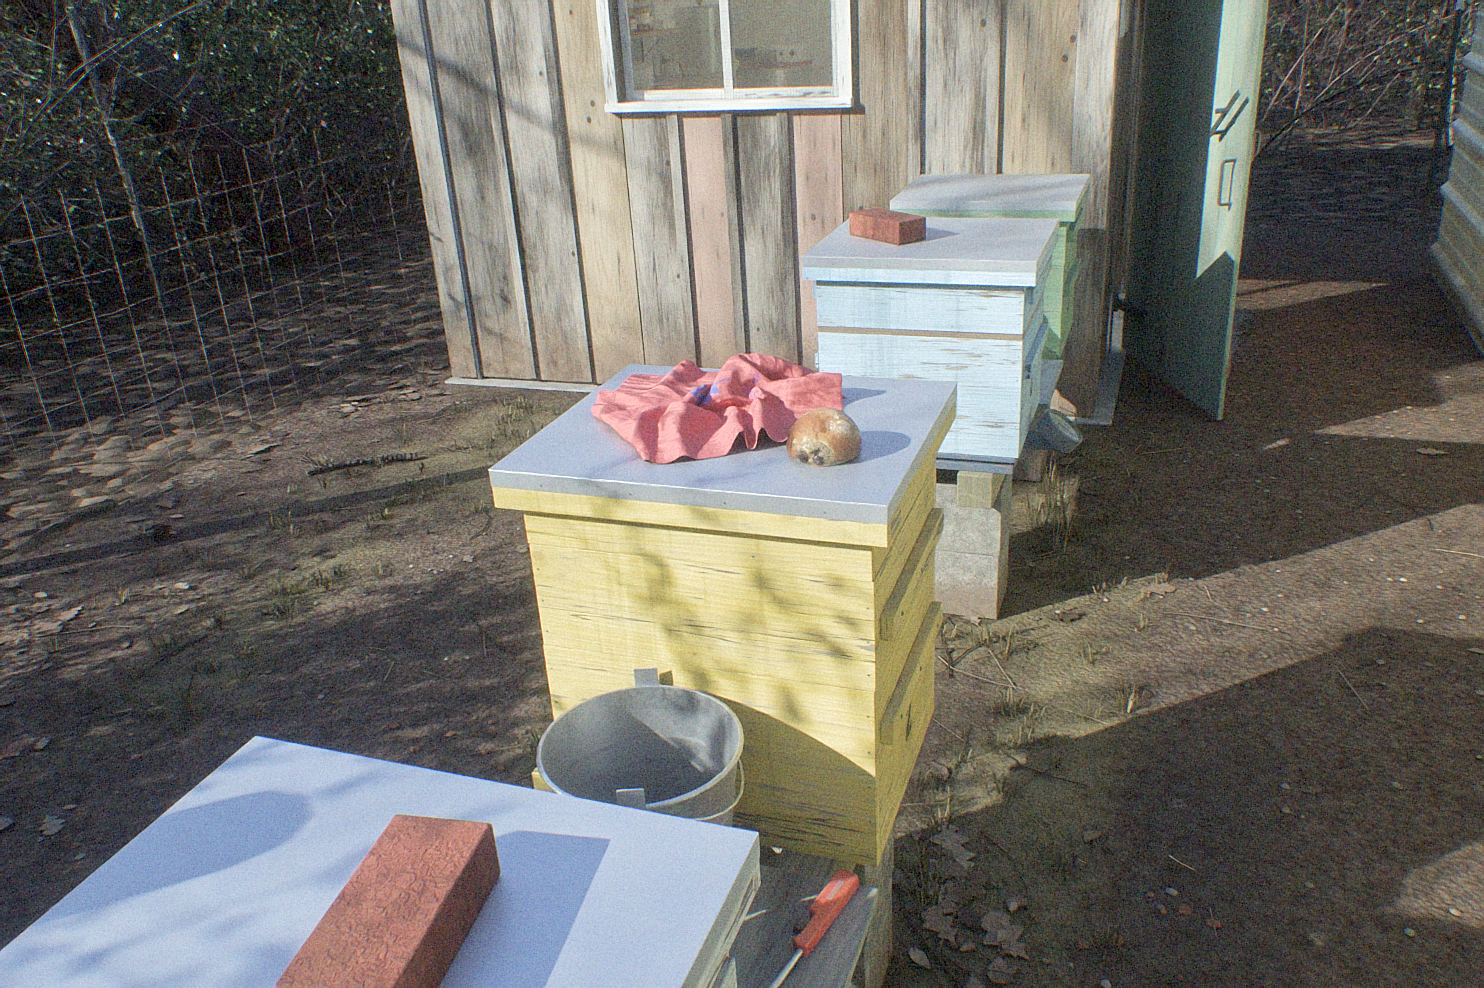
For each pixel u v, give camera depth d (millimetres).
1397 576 3357
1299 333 5395
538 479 1624
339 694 3136
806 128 4514
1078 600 3349
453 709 3039
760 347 4946
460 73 4907
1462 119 5769
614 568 1677
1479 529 3583
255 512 4269
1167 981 2115
